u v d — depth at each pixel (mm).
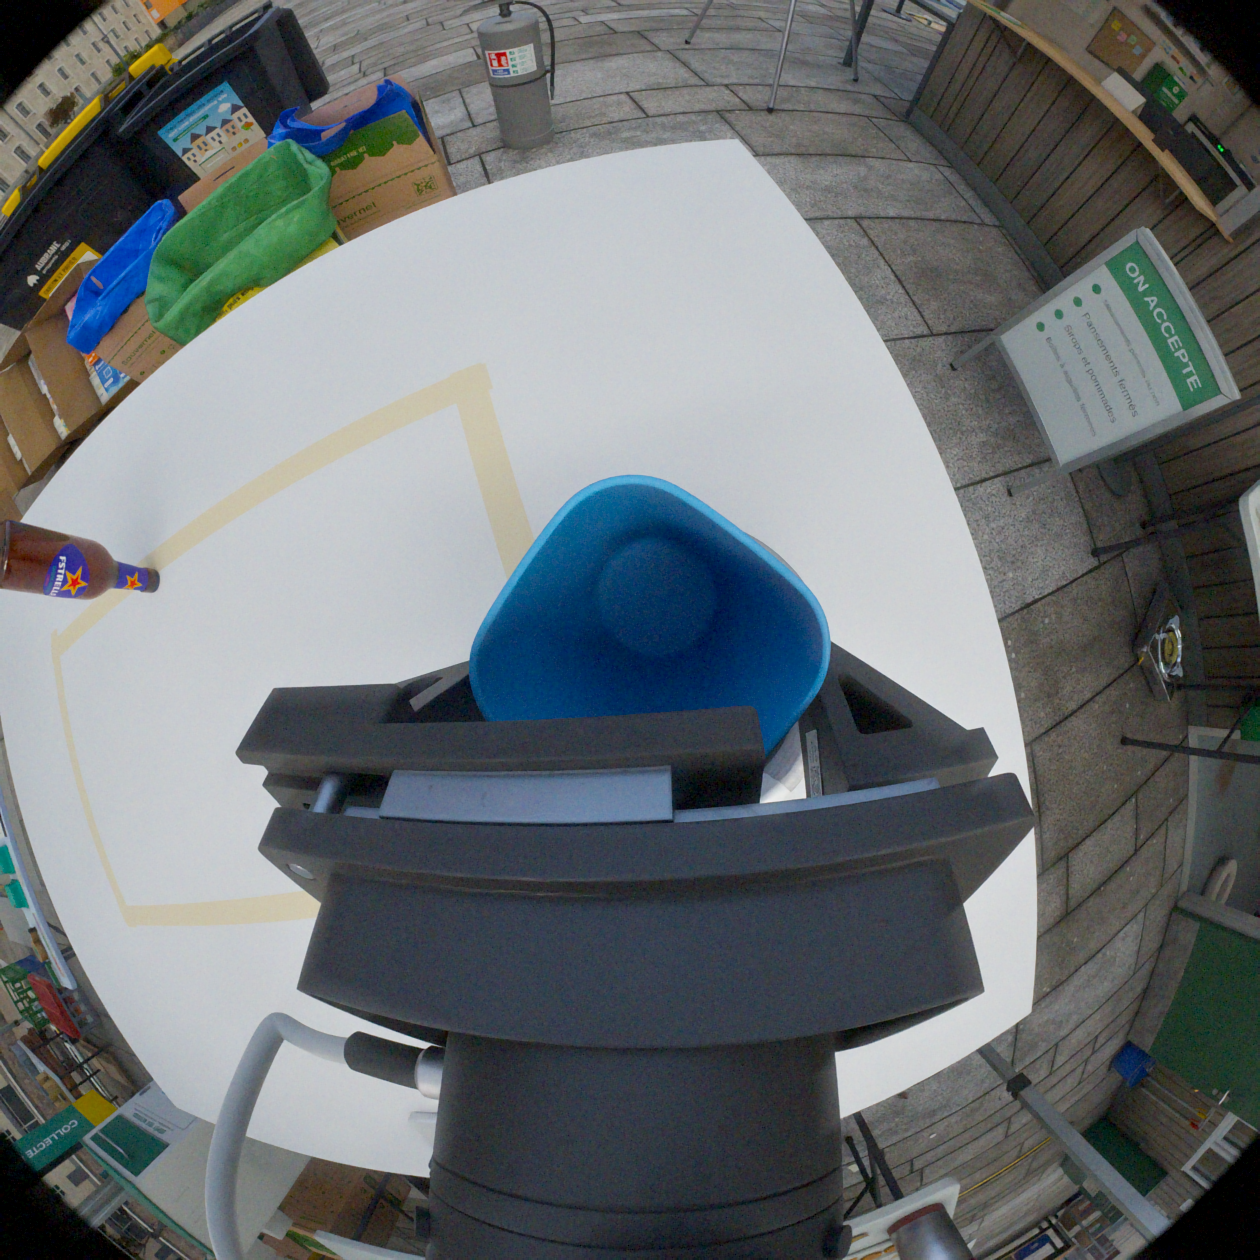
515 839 55
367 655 396
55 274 704
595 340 412
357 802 76
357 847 55
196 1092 351
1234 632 908
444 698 96
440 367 411
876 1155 665
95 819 383
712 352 411
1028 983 370
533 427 407
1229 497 773
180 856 383
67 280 592
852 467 404
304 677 395
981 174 1246
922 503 403
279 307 420
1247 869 1131
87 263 611
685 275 416
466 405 408
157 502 407
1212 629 1030
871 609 397
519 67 939
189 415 413
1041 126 764
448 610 398
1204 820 1175
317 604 399
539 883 51
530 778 65
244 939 378
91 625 399
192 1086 352
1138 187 566
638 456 405
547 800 62
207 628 398
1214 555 963
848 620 397
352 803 76
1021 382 1052
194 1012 367
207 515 405
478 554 401
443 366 411
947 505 403
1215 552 956
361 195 761
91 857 379
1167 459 1087
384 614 398
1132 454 1144
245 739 72
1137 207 635
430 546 401
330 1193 719
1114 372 759
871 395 409
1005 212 1275
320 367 413
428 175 790
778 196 425
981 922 378
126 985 364
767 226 421
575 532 114
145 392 417
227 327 420
